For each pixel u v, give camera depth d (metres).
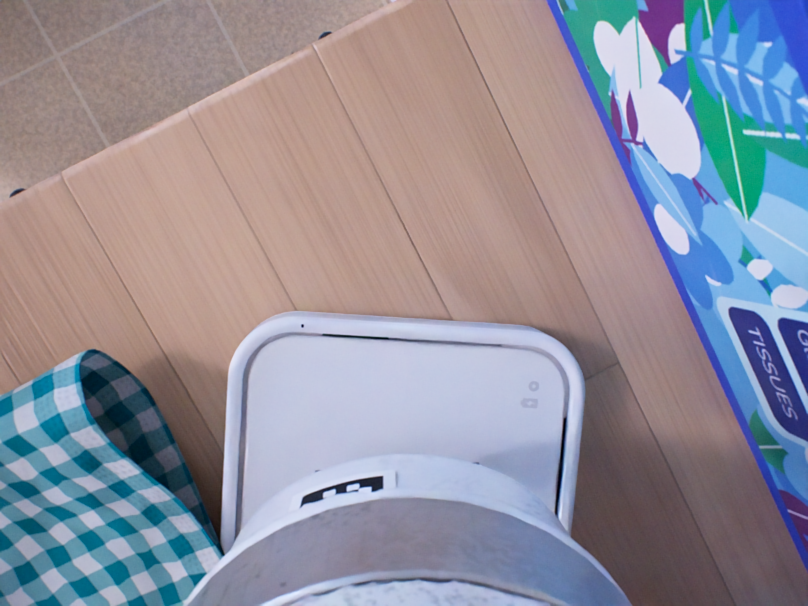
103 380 0.186
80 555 0.189
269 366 0.180
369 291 0.192
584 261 0.196
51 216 0.184
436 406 0.185
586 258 0.196
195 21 0.991
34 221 0.184
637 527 0.207
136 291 0.188
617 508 0.205
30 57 0.981
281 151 0.186
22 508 0.183
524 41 0.188
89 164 0.183
